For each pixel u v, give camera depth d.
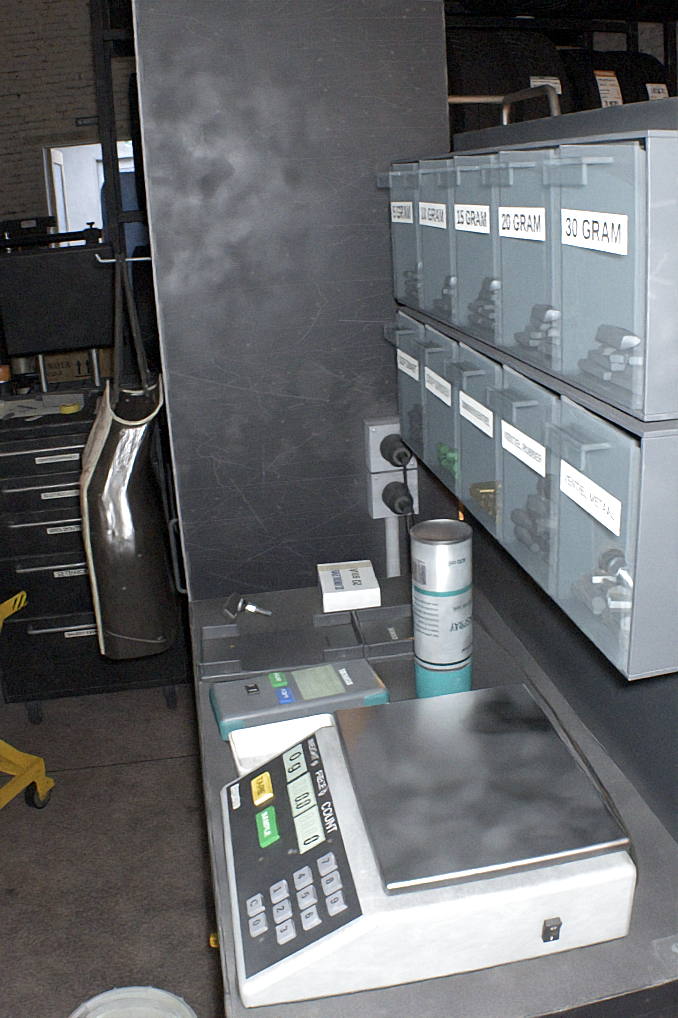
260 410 1.306
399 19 1.173
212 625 1.176
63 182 8.326
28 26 6.981
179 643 2.746
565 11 2.976
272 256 1.243
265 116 1.183
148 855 2.238
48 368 5.986
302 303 1.270
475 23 3.432
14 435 2.465
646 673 0.576
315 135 1.203
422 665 1.011
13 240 5.099
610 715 0.894
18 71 7.082
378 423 1.305
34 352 2.945
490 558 1.236
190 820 2.371
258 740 0.941
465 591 0.979
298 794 0.773
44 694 2.736
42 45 7.052
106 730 2.804
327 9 1.153
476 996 0.630
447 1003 0.626
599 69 2.885
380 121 1.212
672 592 0.560
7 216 7.431
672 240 0.490
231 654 1.138
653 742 0.804
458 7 3.123
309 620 1.244
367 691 1.003
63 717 2.882
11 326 2.882
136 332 1.490
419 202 0.915
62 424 2.482
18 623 2.633
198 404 1.287
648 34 5.215
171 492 1.954
